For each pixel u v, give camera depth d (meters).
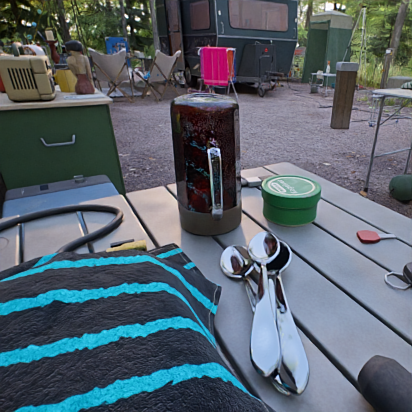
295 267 0.354
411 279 0.327
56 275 0.201
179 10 7.175
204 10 6.523
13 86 1.225
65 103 1.302
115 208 0.449
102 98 1.417
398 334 0.280
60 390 0.141
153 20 12.298
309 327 0.278
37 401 0.137
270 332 0.242
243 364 0.244
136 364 0.154
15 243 0.380
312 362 0.247
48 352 0.158
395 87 7.623
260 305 0.266
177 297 0.206
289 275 0.341
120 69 5.370
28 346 0.160
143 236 0.402
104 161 1.486
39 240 0.387
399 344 0.265
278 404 0.217
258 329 0.246
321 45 9.774
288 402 0.219
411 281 0.327
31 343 0.161
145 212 0.460
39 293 0.185
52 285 0.191
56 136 1.339
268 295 0.275
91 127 1.400
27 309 0.177
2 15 12.803
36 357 0.155
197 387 0.145
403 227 0.444
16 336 0.163
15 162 1.294
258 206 0.489
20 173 1.319
